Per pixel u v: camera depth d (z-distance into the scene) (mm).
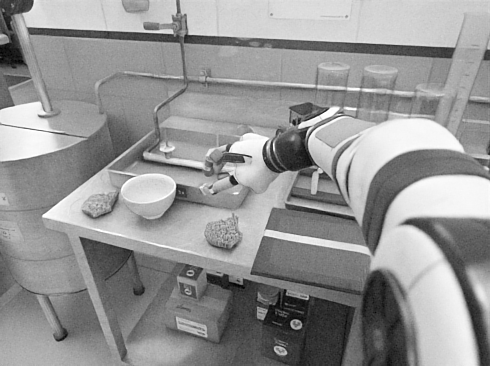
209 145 1186
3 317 1704
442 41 1026
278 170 581
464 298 113
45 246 1264
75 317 1693
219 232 803
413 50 1062
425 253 127
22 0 1122
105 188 1010
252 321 1436
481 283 109
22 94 4381
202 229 851
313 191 922
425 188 183
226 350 1336
